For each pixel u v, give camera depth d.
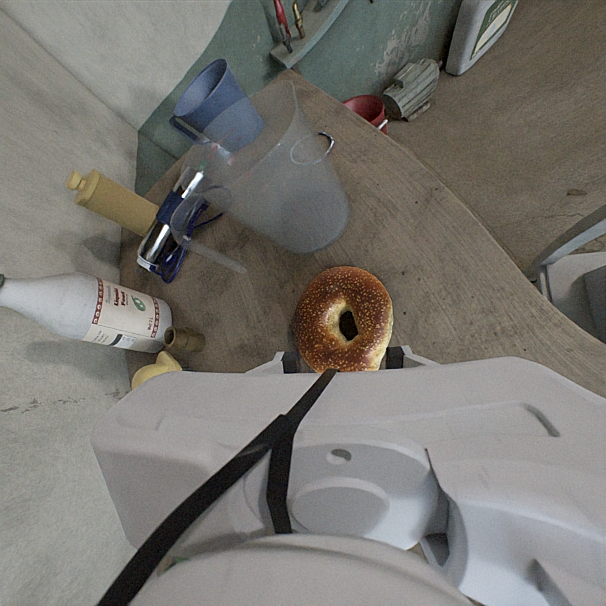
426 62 1.074
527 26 1.087
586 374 0.163
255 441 0.063
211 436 0.091
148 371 0.289
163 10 0.778
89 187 0.364
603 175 0.823
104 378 0.388
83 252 0.473
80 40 0.778
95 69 0.817
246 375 0.132
